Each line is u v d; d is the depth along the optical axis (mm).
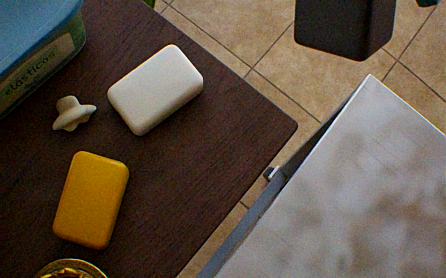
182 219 529
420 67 1419
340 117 563
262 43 1405
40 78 528
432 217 547
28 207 522
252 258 528
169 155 541
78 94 548
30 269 509
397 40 1432
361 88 571
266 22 1418
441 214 548
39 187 527
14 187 525
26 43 448
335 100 1385
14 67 452
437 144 564
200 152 544
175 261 520
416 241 541
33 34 451
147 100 519
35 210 522
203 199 534
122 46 562
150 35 566
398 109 569
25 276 507
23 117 540
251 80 1381
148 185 534
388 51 1423
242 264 527
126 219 526
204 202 534
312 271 529
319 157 553
